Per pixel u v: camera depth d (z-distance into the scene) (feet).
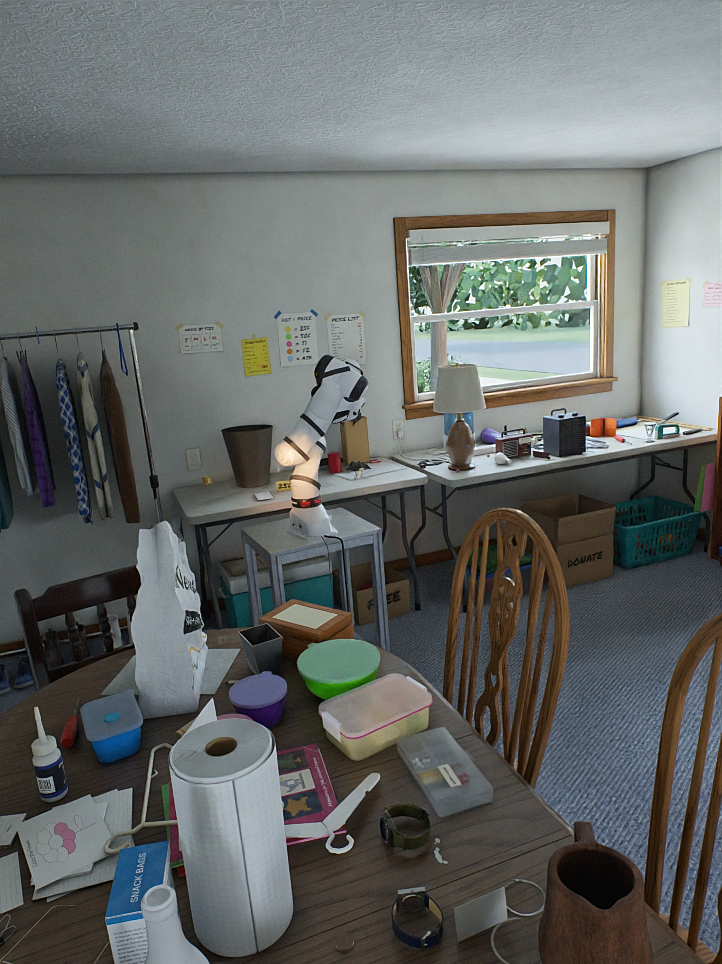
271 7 5.380
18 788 4.372
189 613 5.217
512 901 3.271
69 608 7.191
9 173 10.188
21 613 6.828
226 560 11.844
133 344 10.541
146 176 10.982
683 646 10.315
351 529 9.174
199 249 11.491
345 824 3.845
